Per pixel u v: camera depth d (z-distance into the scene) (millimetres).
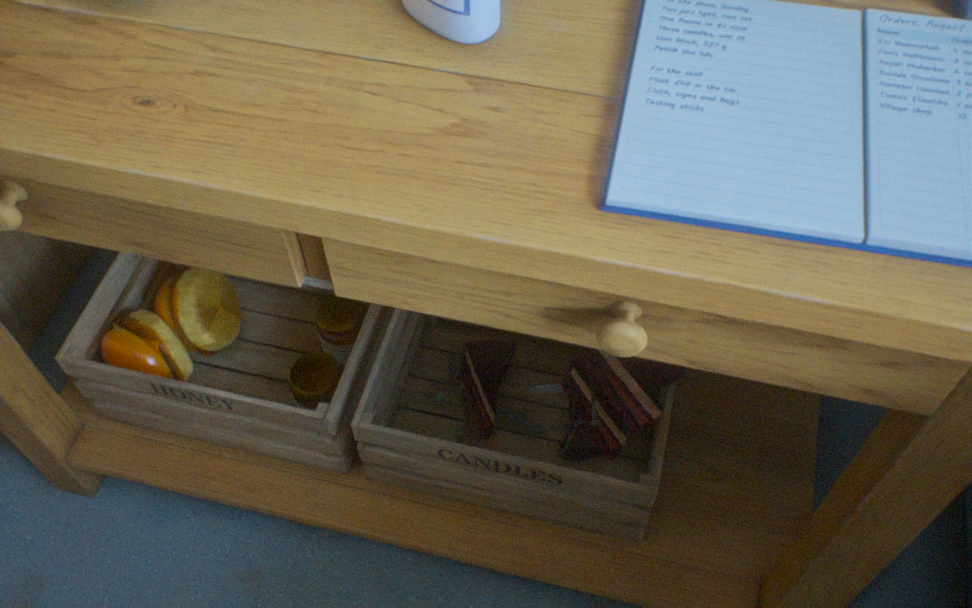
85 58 639
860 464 796
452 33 634
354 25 655
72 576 1257
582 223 549
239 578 1252
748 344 624
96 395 1196
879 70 603
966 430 649
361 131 595
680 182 553
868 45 617
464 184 568
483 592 1236
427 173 573
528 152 582
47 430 1175
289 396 1259
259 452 1216
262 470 1209
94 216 699
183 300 1213
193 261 716
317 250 686
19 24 660
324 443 1138
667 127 580
